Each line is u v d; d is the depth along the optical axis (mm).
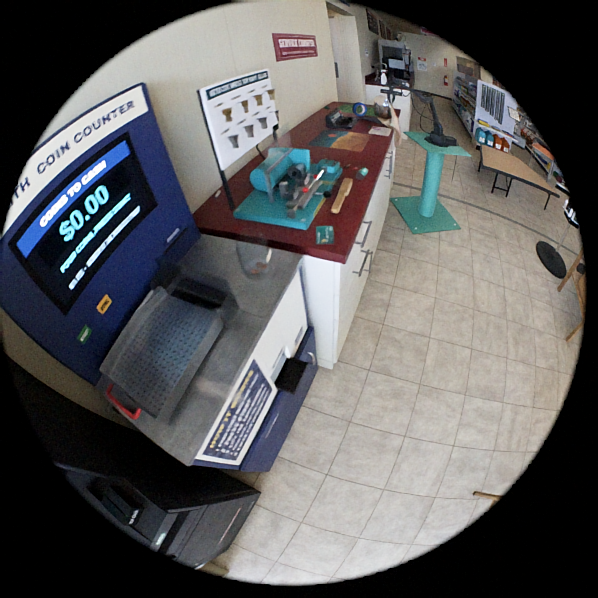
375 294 1764
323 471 1134
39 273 365
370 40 2738
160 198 667
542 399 1027
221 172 808
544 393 1045
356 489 1043
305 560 785
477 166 2864
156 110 656
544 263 1669
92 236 491
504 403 1126
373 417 1281
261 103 782
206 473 938
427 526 796
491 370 1284
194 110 809
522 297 1542
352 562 738
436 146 1597
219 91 625
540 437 868
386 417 1268
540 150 2320
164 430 493
